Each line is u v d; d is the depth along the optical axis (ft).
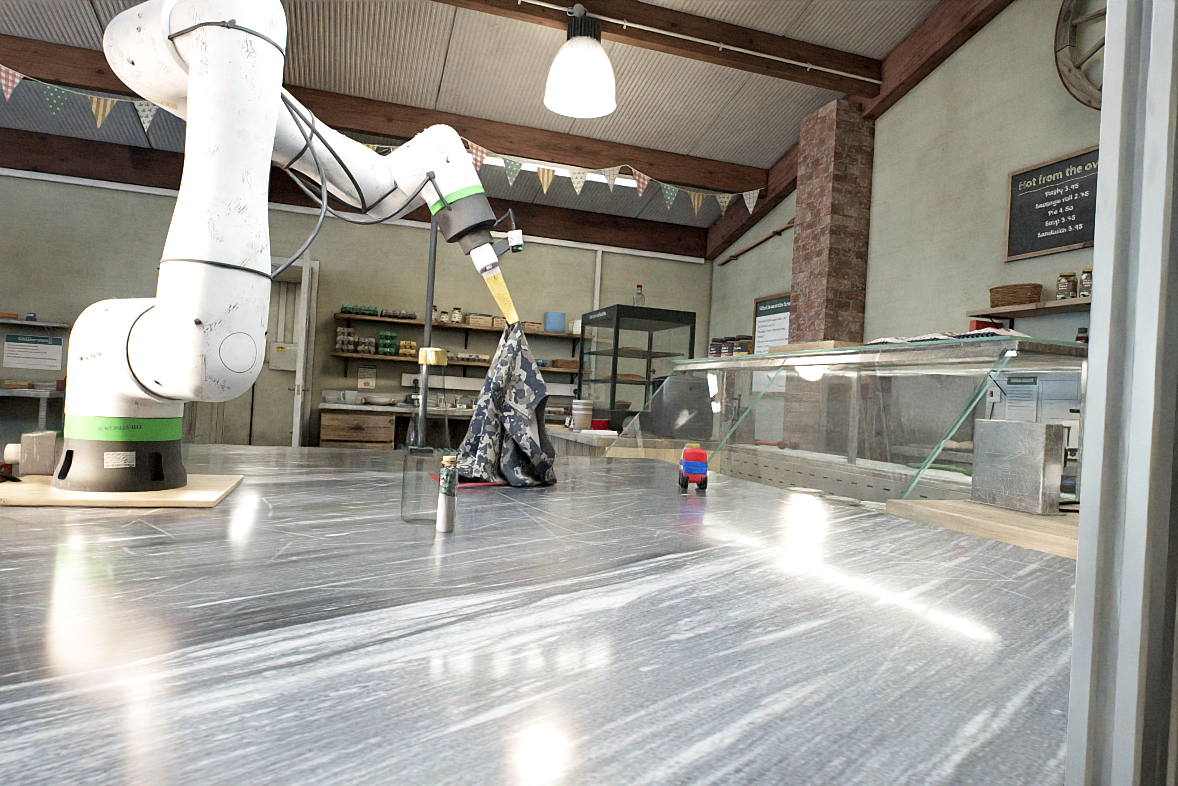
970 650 1.734
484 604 1.878
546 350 23.261
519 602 1.914
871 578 2.439
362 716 1.201
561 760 1.095
